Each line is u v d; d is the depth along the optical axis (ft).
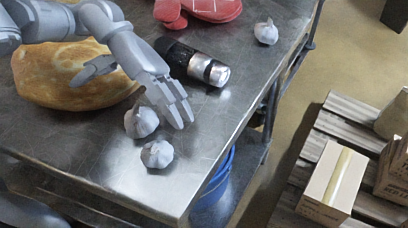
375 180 4.925
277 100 3.694
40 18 1.278
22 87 1.605
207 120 2.004
